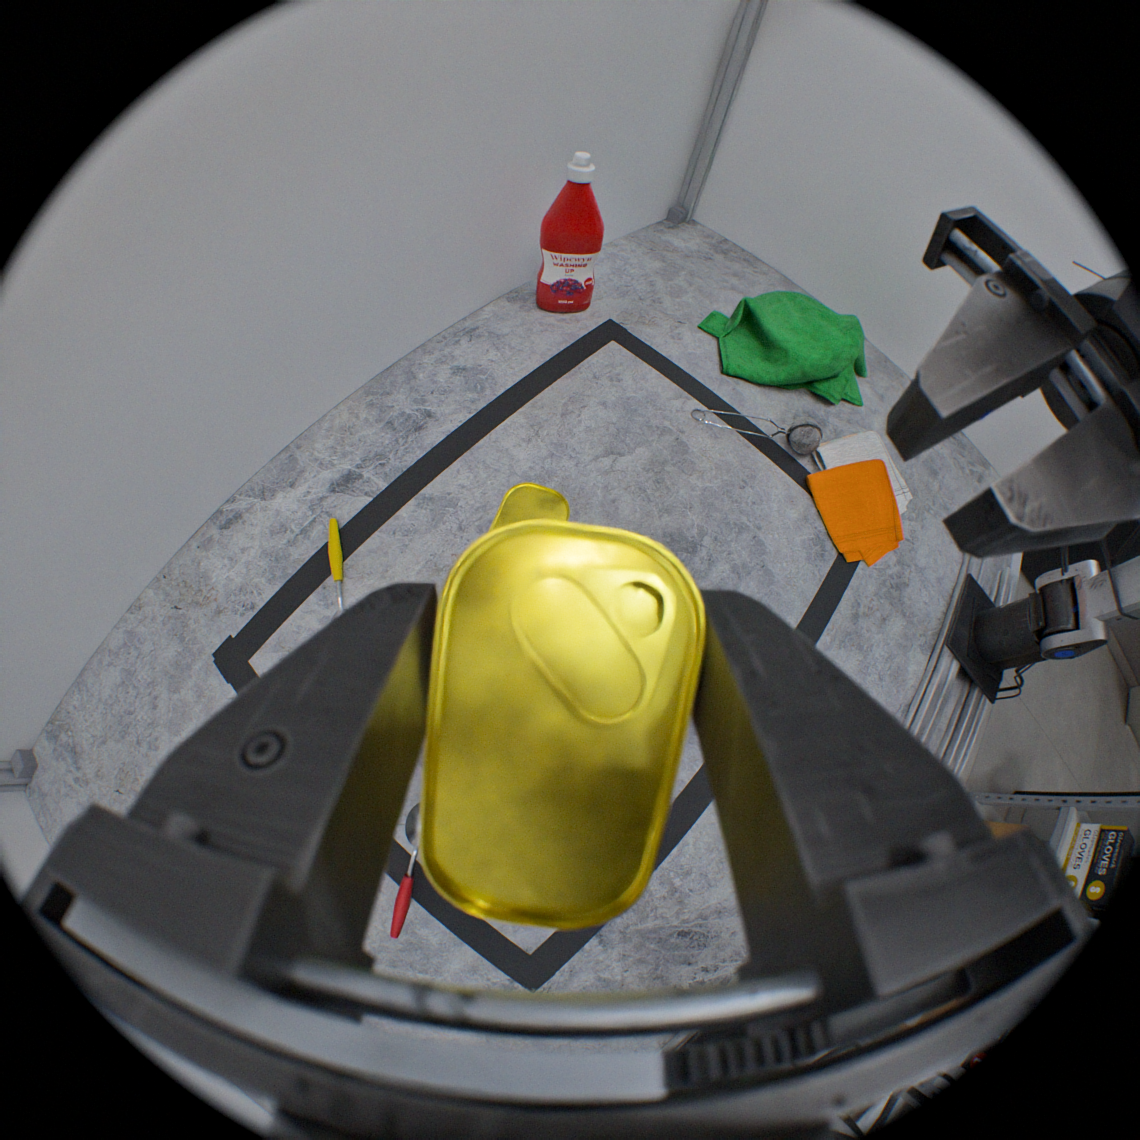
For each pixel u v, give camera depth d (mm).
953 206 351
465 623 94
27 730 273
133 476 290
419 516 436
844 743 58
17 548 204
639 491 470
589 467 473
